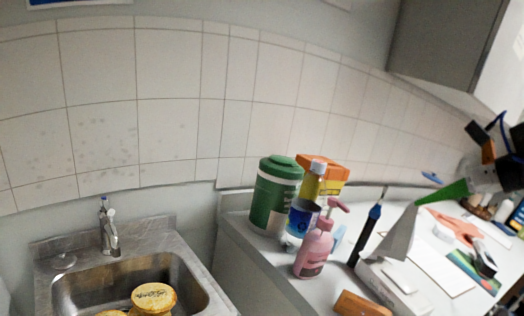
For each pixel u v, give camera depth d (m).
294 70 0.513
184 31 0.415
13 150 0.500
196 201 0.739
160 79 0.482
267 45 0.459
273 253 0.612
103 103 0.490
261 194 0.600
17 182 0.551
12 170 0.529
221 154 0.649
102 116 0.510
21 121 0.464
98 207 0.667
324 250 0.492
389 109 0.635
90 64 0.426
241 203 0.737
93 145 0.550
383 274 0.494
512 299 1.115
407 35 0.411
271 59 0.486
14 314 0.764
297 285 0.536
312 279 0.549
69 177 0.585
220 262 0.817
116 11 0.364
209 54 0.460
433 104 0.639
